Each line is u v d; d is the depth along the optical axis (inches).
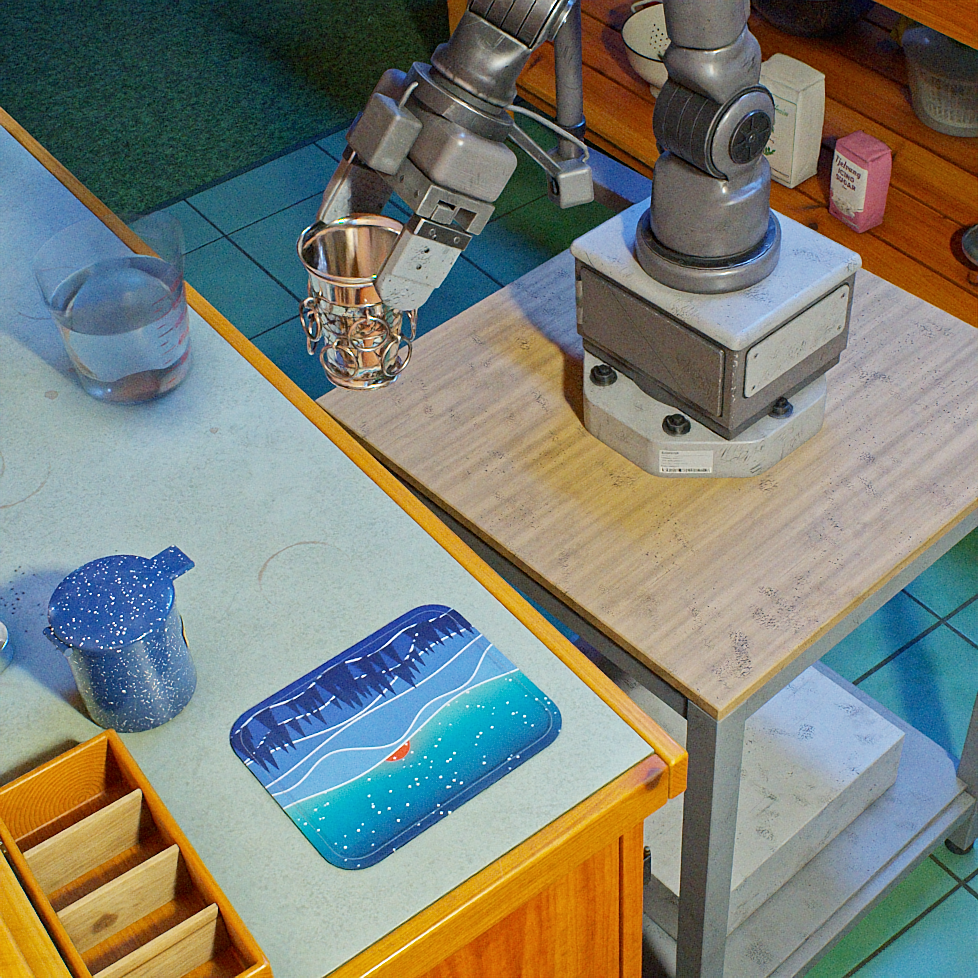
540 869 42.88
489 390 63.12
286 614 49.15
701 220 54.11
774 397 57.66
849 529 56.61
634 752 44.69
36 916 39.17
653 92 119.87
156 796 41.86
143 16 151.11
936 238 105.23
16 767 45.62
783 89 105.90
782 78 105.84
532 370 63.83
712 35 49.28
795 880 74.83
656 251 55.76
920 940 78.70
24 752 45.98
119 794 44.45
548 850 42.65
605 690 46.28
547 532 57.42
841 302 57.23
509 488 59.14
